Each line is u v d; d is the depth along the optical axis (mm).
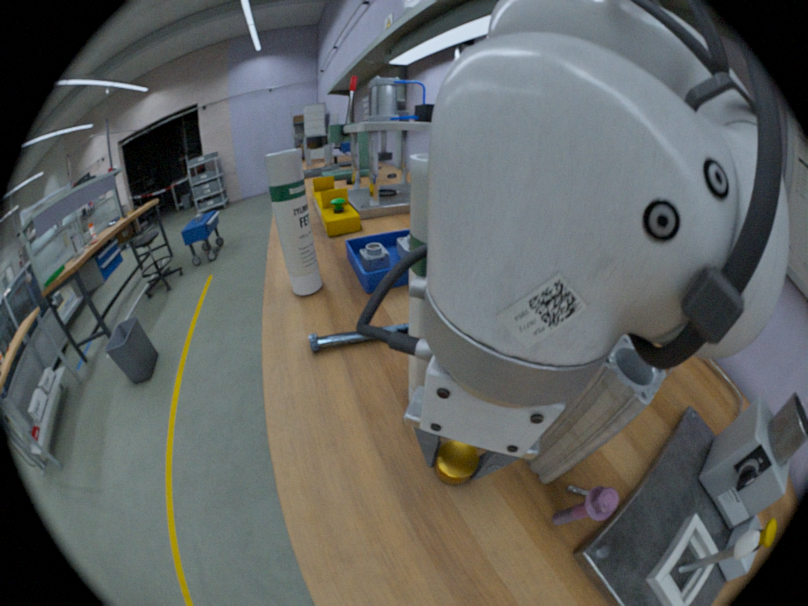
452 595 123
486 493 197
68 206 644
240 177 4431
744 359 223
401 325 349
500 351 67
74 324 1402
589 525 155
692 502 118
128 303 1789
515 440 119
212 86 2793
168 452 828
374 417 259
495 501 190
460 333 75
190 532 561
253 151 4229
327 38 2415
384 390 286
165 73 1862
